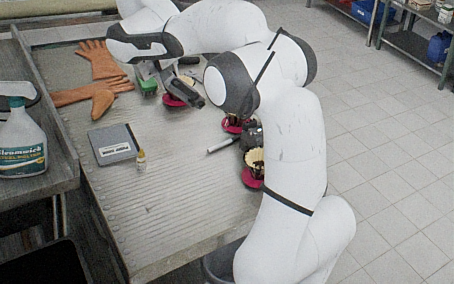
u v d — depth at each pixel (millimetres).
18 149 1216
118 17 2174
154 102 1759
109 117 1639
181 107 1758
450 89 3946
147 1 1087
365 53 4287
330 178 2702
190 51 946
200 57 2118
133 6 1106
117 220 1266
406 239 2398
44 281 1325
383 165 2890
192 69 1995
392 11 4579
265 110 800
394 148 3066
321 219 878
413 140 3185
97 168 1418
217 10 872
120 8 1116
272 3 4997
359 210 2518
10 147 1208
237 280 796
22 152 1223
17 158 1225
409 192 2714
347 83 3729
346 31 4669
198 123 1690
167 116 1696
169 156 1515
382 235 2392
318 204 910
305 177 798
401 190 2717
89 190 1370
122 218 1274
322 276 895
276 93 806
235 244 1762
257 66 802
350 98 3532
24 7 1946
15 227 1303
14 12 1930
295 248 803
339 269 2168
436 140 3234
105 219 1264
